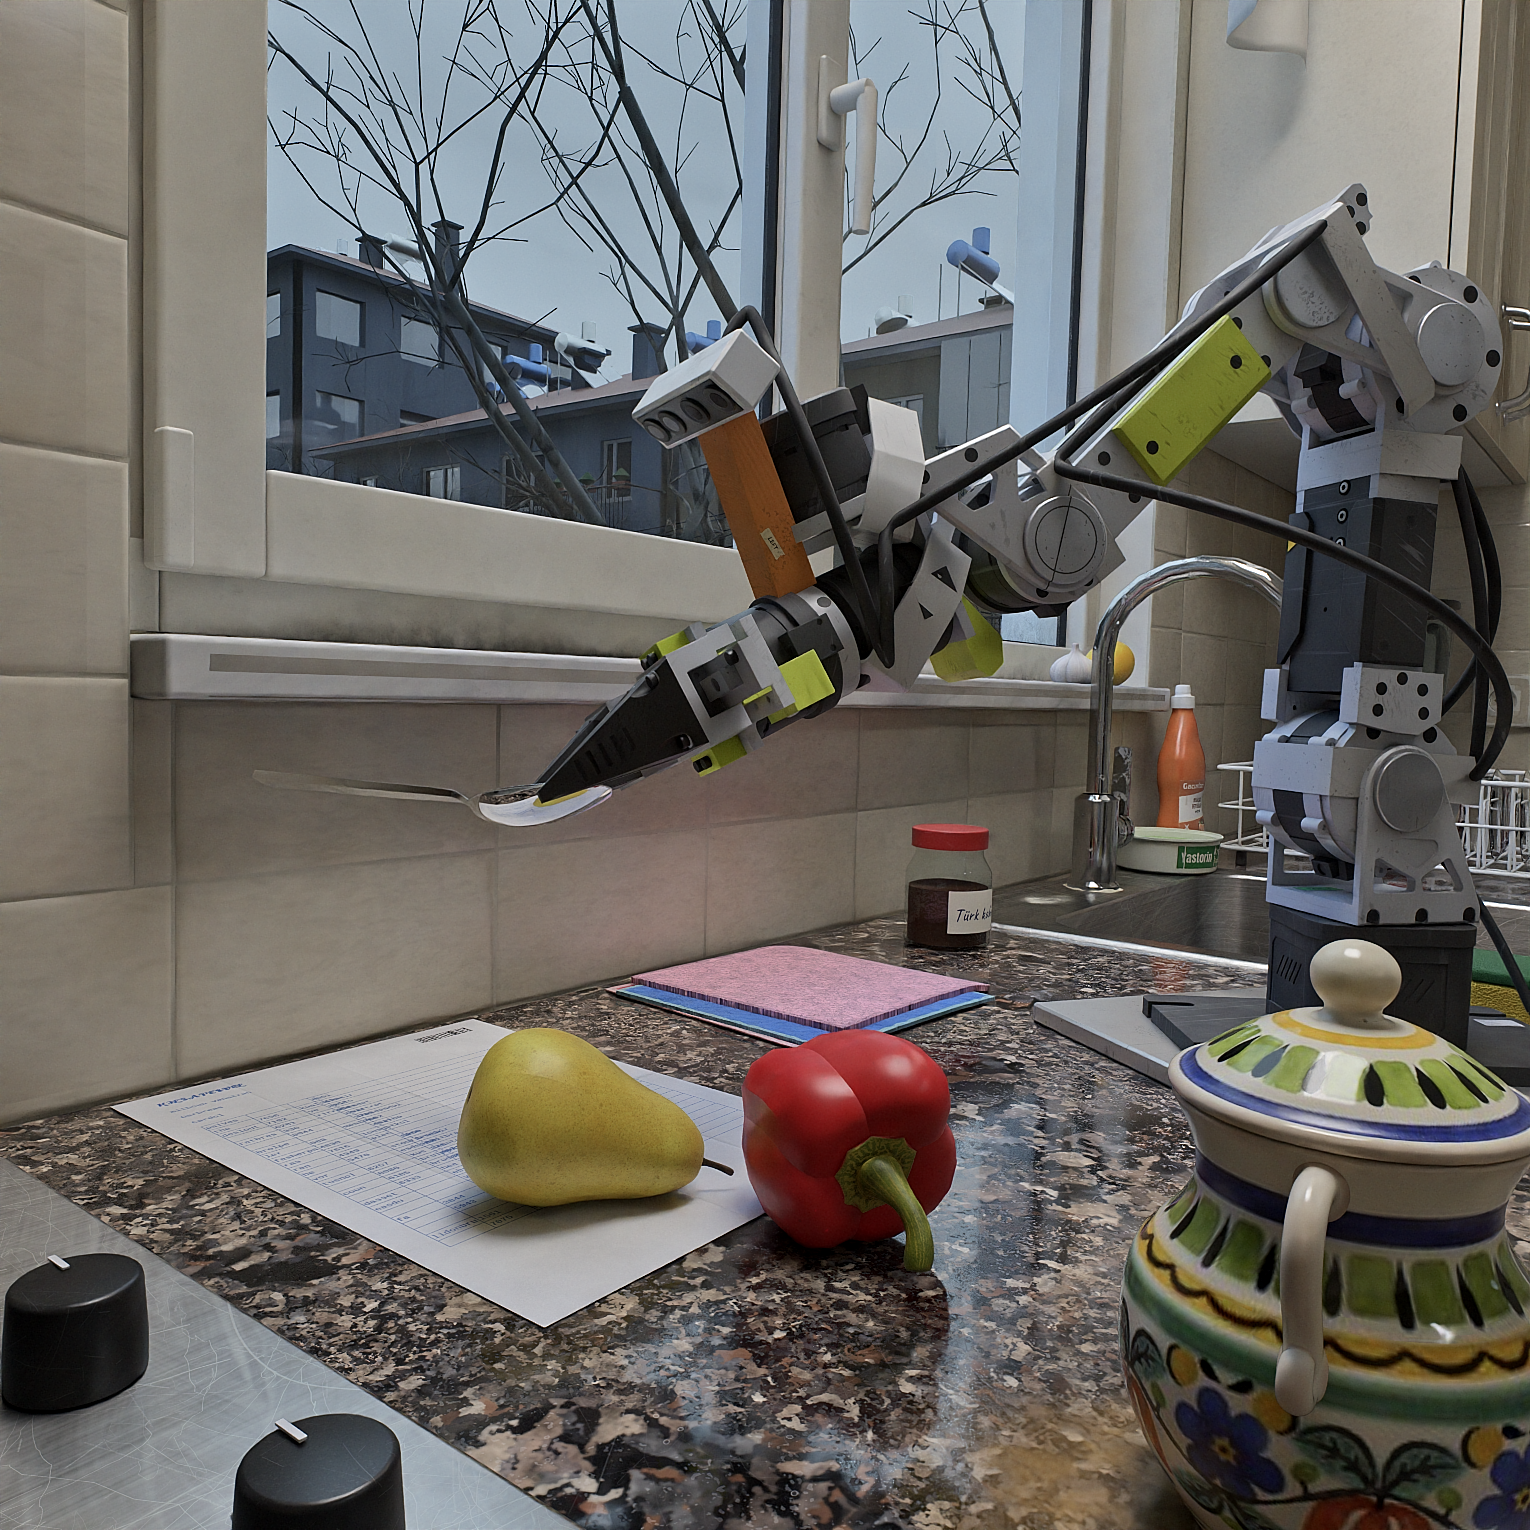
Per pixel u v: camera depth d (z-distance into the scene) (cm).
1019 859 131.8
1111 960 94.5
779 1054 46.2
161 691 55.3
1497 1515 24.9
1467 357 61.7
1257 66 151.7
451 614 79.5
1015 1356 37.2
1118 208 159.3
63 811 54.8
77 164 53.7
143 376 62.8
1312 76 147.9
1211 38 155.1
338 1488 25.1
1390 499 61.9
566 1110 44.2
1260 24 141.2
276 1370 34.2
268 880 62.9
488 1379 35.2
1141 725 157.6
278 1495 24.8
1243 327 59.7
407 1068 63.0
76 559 54.6
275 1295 39.6
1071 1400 34.9
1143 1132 56.9
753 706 51.7
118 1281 33.4
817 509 55.9
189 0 61.8
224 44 63.3
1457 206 138.9
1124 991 84.5
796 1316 39.2
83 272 54.1
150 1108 56.2
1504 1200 26.7
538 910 77.6
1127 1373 29.7
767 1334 38.0
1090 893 125.7
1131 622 159.9
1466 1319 25.7
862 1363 36.5
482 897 74.0
